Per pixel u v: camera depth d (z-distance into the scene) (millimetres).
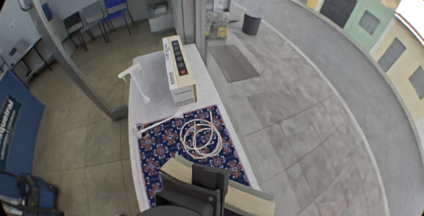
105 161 800
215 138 390
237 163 352
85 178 676
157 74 523
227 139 391
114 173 764
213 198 104
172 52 459
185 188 117
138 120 403
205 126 410
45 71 1407
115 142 902
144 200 272
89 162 761
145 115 415
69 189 568
